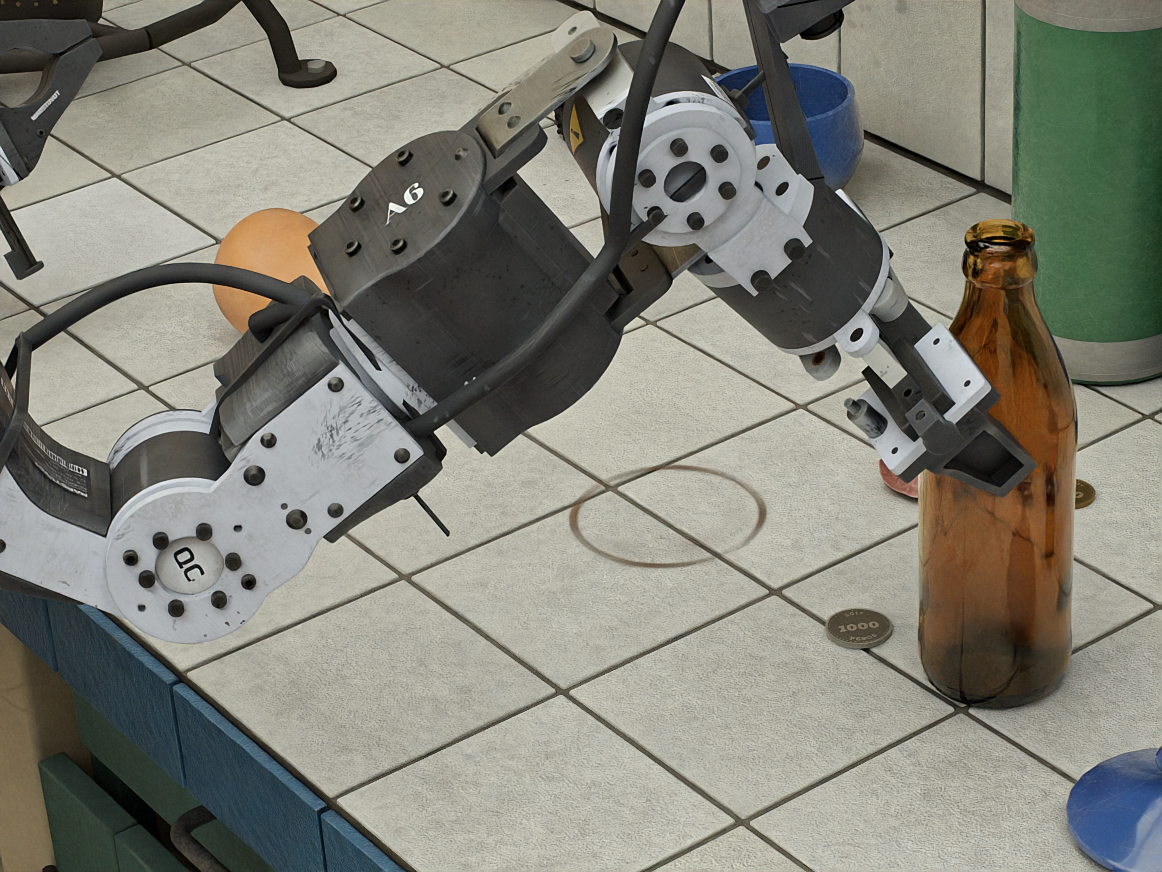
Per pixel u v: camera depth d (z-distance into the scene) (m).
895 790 1.151
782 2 1.009
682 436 1.397
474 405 1.048
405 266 1.004
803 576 1.289
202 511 1.026
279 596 1.296
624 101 1.002
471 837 1.140
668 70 1.024
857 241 1.072
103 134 1.742
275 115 1.753
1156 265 1.386
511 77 1.781
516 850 1.132
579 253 1.039
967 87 1.591
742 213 1.032
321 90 1.780
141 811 1.627
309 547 1.037
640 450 1.388
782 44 1.711
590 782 1.167
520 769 1.177
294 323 1.025
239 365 1.056
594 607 1.275
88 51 1.478
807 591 1.276
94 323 1.532
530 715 1.208
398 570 1.312
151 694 1.269
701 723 1.197
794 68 1.607
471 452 1.396
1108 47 1.328
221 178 1.678
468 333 1.029
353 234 1.034
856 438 1.390
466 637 1.260
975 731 1.182
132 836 1.540
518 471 1.378
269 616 1.283
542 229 1.028
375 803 1.163
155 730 1.279
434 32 1.850
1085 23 1.325
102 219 1.641
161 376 1.478
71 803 1.578
